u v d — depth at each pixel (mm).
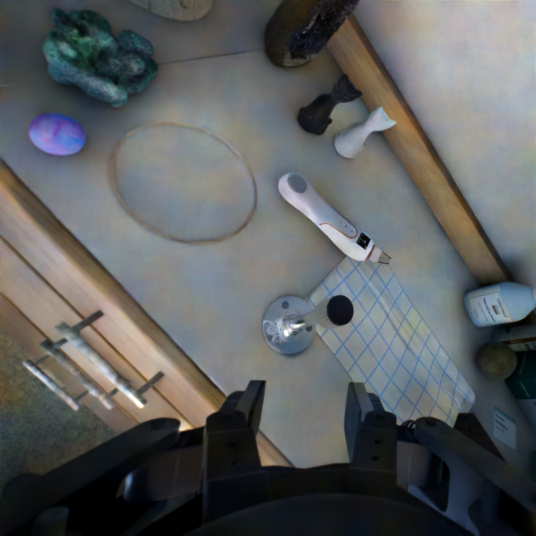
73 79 321
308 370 431
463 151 689
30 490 77
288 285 447
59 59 310
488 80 606
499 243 761
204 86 449
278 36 528
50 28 344
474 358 699
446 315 676
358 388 163
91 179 330
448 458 114
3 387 814
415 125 681
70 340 364
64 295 437
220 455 89
